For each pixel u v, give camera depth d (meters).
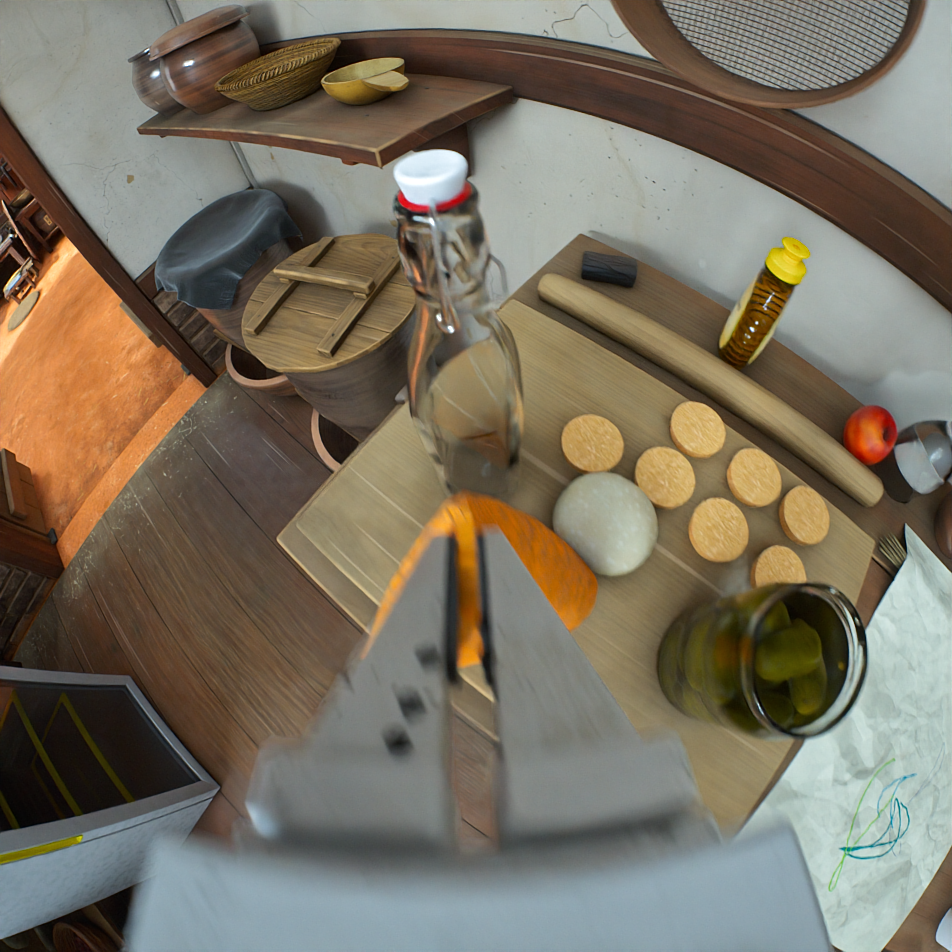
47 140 0.496
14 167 0.460
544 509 0.345
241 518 1.203
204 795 0.805
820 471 0.359
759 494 0.321
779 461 0.381
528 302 0.480
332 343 0.637
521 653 0.064
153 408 1.417
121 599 1.118
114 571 1.159
